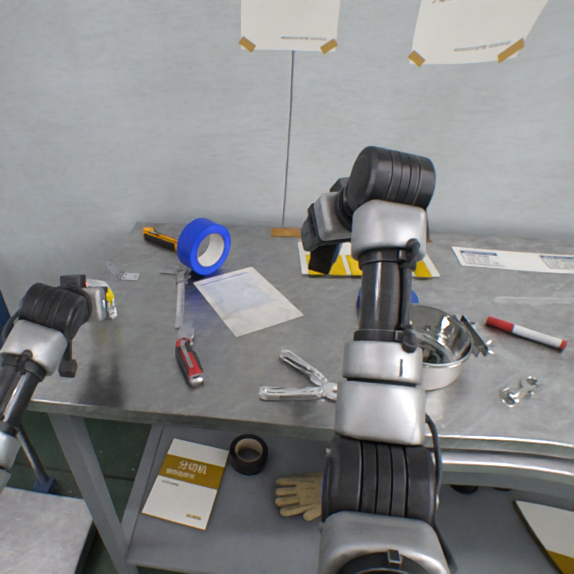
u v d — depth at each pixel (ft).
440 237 3.525
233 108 3.356
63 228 4.253
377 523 1.014
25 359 1.683
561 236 3.528
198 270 3.096
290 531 3.706
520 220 3.502
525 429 1.952
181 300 2.905
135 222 4.092
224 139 3.510
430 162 1.383
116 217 4.091
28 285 4.766
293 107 3.285
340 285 3.005
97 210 4.076
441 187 3.462
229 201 3.824
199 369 2.300
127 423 5.555
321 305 2.825
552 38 2.809
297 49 3.033
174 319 2.763
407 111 3.162
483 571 3.340
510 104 3.012
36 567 3.855
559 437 1.912
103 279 3.188
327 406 2.142
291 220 3.844
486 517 3.668
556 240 3.437
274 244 3.527
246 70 3.176
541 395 2.113
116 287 3.094
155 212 3.997
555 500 3.797
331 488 1.121
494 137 3.156
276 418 2.094
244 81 3.226
